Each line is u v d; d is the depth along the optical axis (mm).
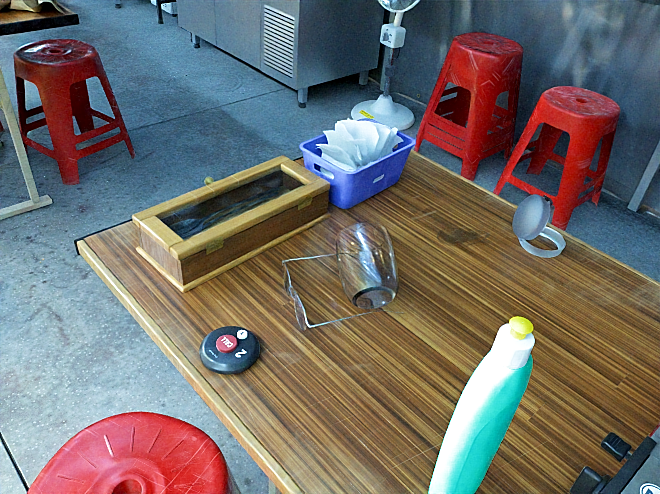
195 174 2395
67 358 1584
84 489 831
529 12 2496
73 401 1476
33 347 1605
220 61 3425
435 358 710
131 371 1565
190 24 3362
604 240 2243
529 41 2552
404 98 3198
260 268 820
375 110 2897
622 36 2264
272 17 2768
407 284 817
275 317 746
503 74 2294
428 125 2554
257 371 673
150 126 2701
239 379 662
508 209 996
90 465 861
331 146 913
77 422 1428
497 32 2656
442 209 980
